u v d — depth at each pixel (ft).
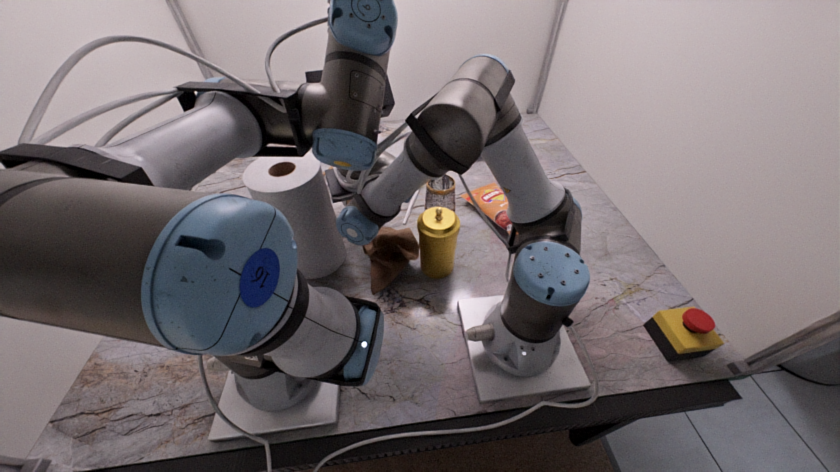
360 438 1.457
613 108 2.503
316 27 2.922
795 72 1.372
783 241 1.472
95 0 1.961
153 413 1.526
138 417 1.514
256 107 0.939
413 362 1.693
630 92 2.312
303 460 1.399
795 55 1.366
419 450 1.531
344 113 0.917
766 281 1.557
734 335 1.735
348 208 1.461
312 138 1.003
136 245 0.376
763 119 1.506
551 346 1.480
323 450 1.425
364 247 2.200
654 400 1.564
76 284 0.379
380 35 0.902
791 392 3.696
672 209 2.052
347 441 1.449
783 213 1.462
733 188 1.669
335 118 0.915
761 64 1.493
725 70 1.653
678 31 1.894
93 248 0.379
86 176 0.560
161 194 0.440
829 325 1.302
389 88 1.423
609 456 3.265
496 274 2.104
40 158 0.547
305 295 0.718
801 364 3.697
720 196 1.740
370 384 1.615
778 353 1.481
